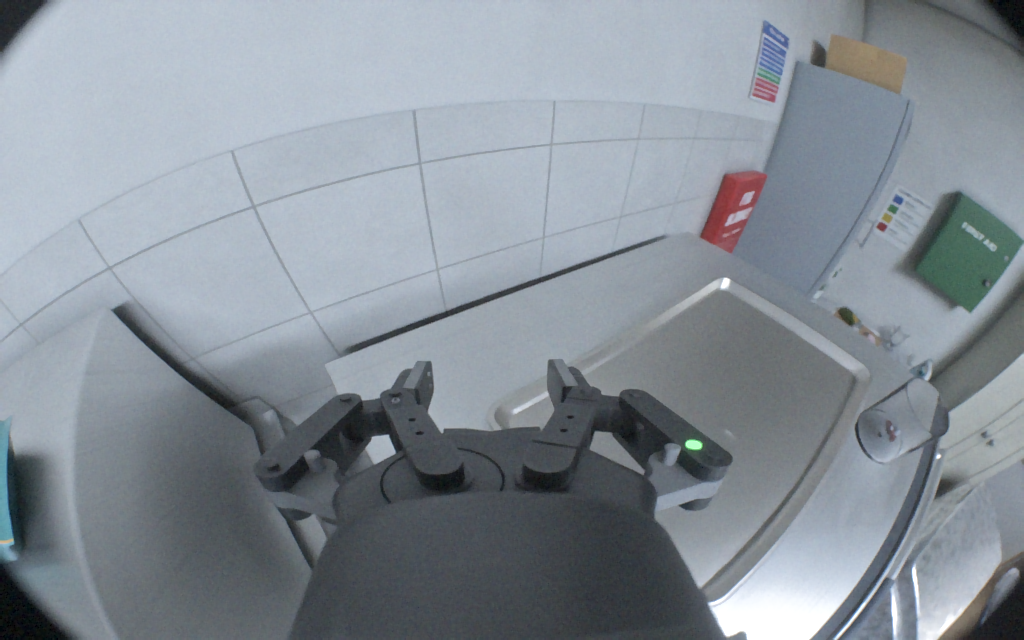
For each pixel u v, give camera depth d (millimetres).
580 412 109
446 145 291
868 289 1172
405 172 290
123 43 62
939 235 697
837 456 220
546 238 464
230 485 218
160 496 123
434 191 322
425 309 433
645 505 70
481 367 335
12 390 74
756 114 523
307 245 285
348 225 296
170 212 184
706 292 424
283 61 159
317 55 170
